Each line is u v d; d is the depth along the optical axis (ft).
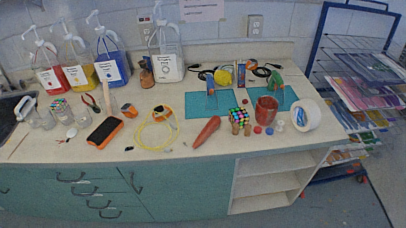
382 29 3.345
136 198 2.985
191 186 2.793
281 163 2.996
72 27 2.978
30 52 2.881
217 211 3.613
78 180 2.302
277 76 2.581
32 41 2.999
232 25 3.269
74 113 2.733
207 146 2.248
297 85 3.029
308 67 3.672
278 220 4.111
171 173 2.503
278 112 2.602
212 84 2.490
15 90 3.254
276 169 2.926
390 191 4.213
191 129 2.441
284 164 2.980
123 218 3.650
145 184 2.671
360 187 4.447
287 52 3.559
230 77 2.919
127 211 3.377
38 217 4.071
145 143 2.303
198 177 2.624
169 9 3.001
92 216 3.573
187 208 3.388
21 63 3.249
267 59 3.640
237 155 2.199
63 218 3.728
